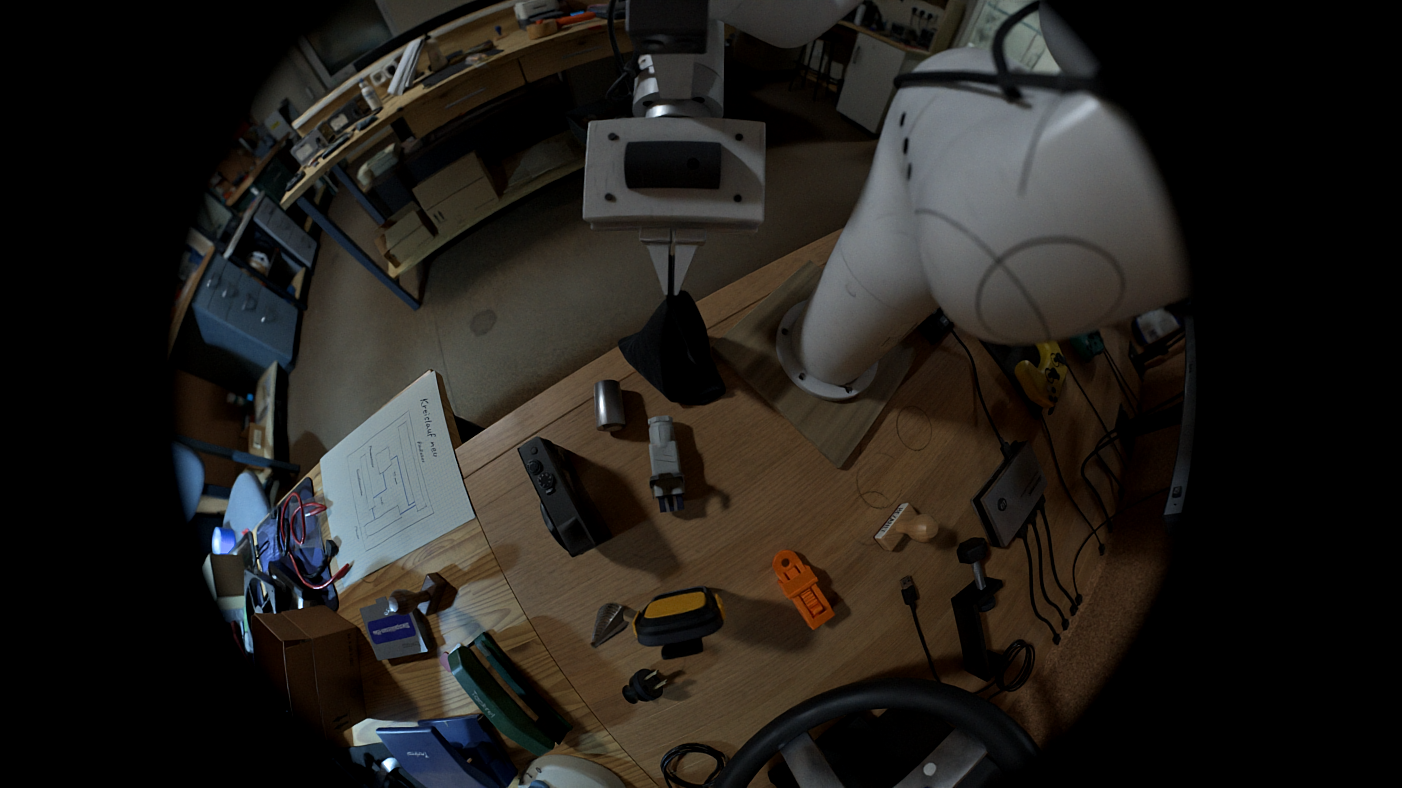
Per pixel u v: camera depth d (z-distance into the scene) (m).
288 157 1.322
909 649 0.237
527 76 0.785
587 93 1.387
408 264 1.147
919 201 0.094
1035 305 0.068
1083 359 0.351
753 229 0.236
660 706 0.229
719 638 0.258
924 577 0.267
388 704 0.193
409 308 1.304
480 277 1.345
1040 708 0.143
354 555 0.267
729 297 0.392
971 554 0.244
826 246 0.425
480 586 0.271
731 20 0.150
